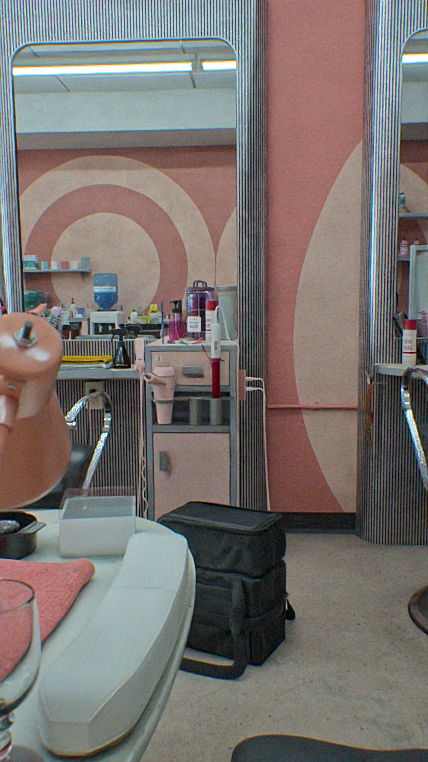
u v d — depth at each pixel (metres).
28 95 2.945
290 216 3.063
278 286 3.104
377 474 3.041
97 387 3.030
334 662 2.088
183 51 2.881
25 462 0.565
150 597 0.778
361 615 2.391
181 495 2.716
